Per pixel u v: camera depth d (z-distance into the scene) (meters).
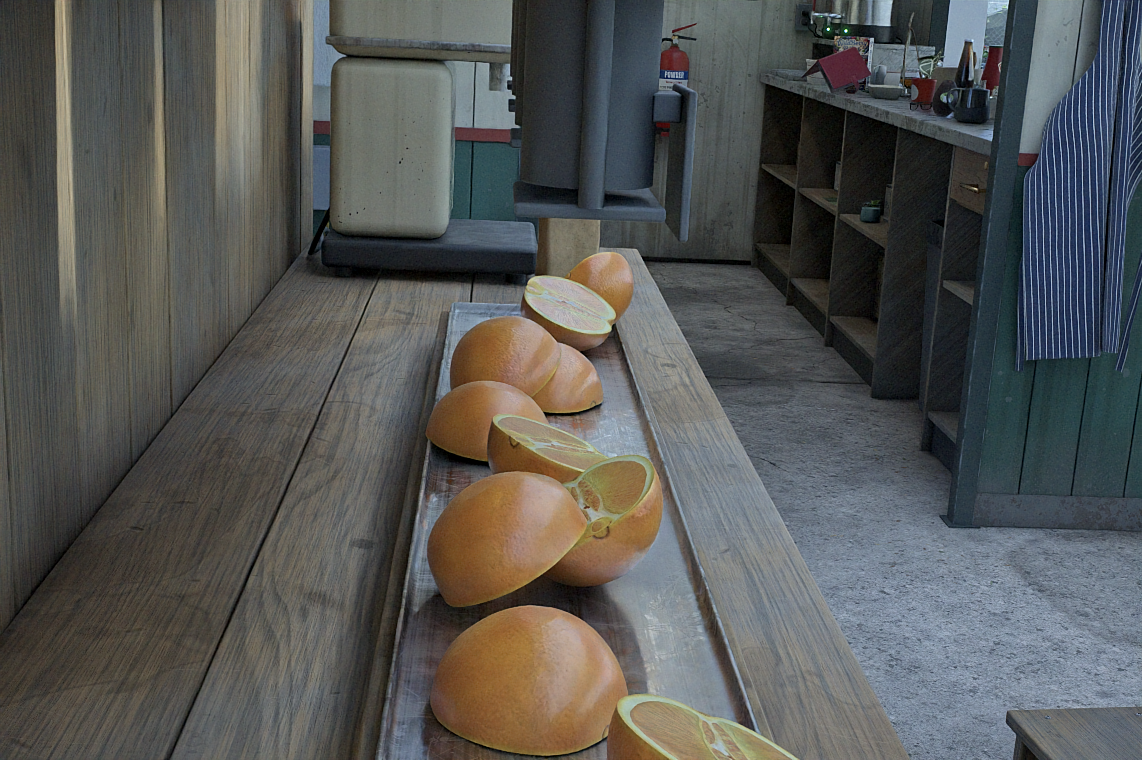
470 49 1.635
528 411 0.935
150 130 1.032
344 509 0.942
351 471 1.017
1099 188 3.304
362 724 0.598
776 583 0.857
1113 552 3.484
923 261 4.673
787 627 0.796
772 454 4.117
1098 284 3.355
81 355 0.879
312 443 1.075
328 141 3.307
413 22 1.626
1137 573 3.357
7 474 0.749
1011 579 3.282
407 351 1.365
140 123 1.002
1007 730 2.581
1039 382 3.533
